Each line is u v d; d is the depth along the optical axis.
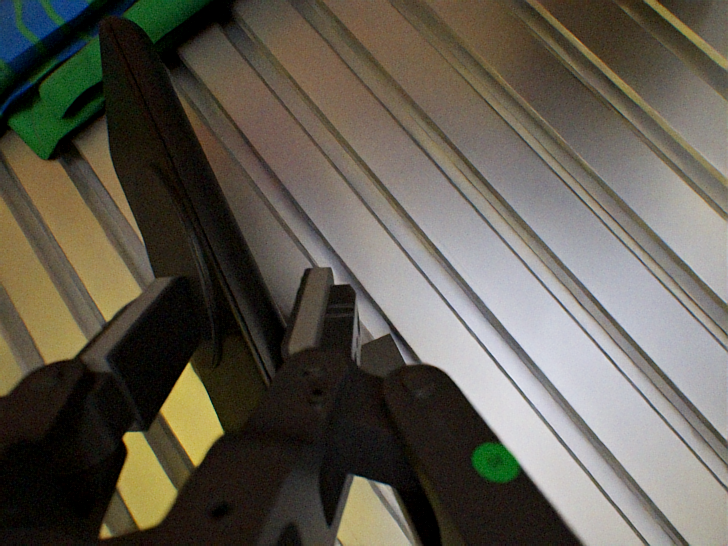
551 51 0.175
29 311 0.179
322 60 0.176
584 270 0.149
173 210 0.109
